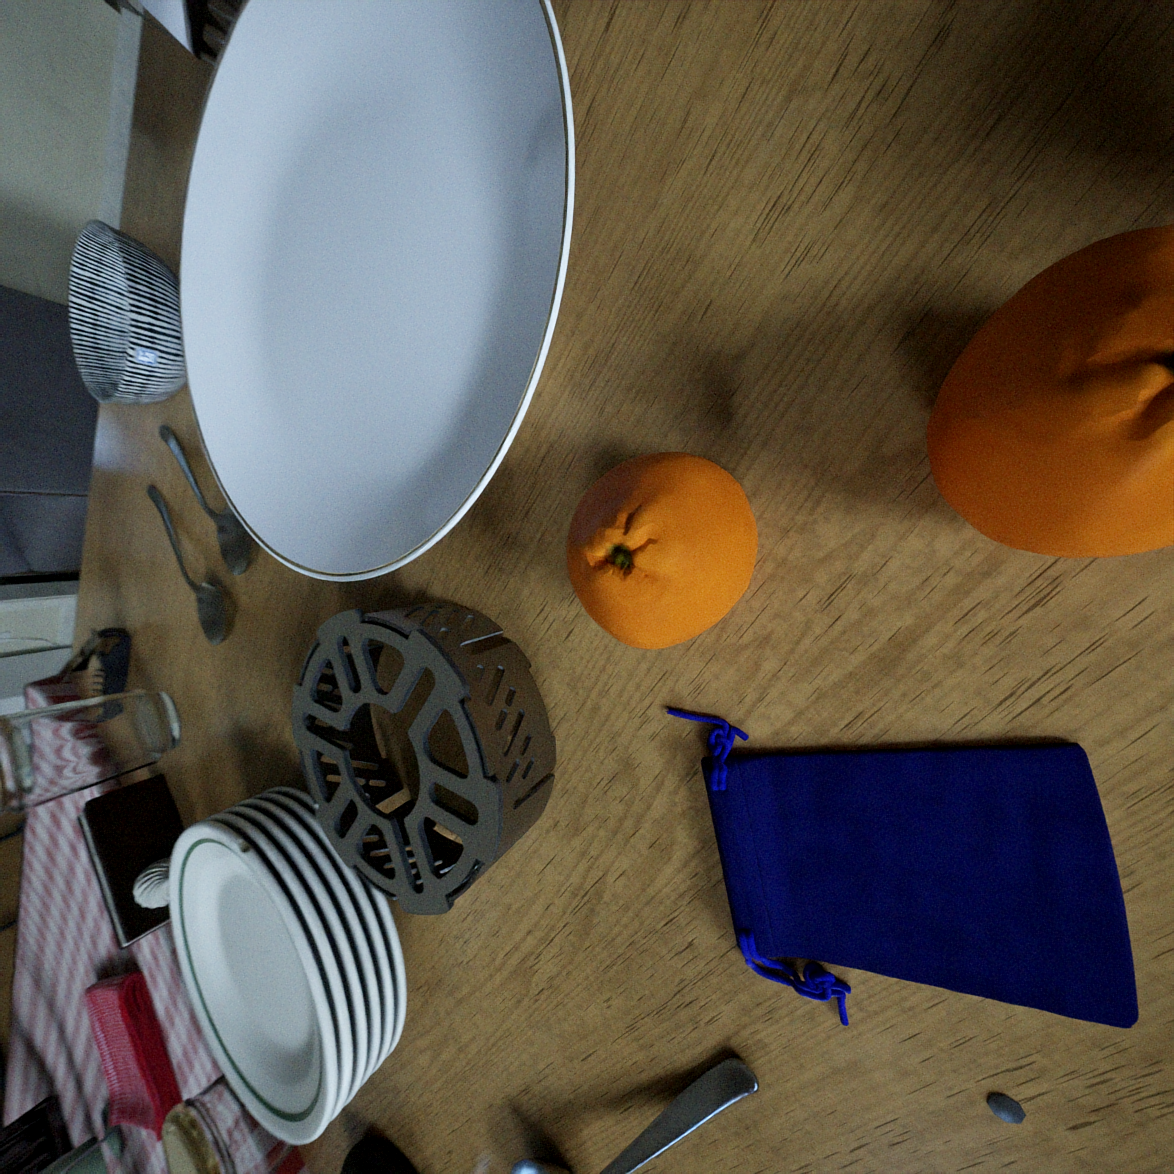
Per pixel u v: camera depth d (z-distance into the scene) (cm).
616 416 16.8
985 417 8.8
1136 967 11.4
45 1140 82.8
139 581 41.0
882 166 12.3
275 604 29.9
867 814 13.8
